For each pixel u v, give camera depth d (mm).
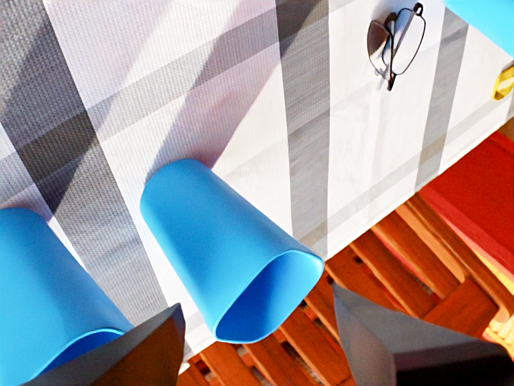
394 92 466
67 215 322
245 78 348
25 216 285
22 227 275
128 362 157
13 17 233
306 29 355
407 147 540
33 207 303
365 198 547
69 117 284
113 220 349
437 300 1999
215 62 325
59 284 247
